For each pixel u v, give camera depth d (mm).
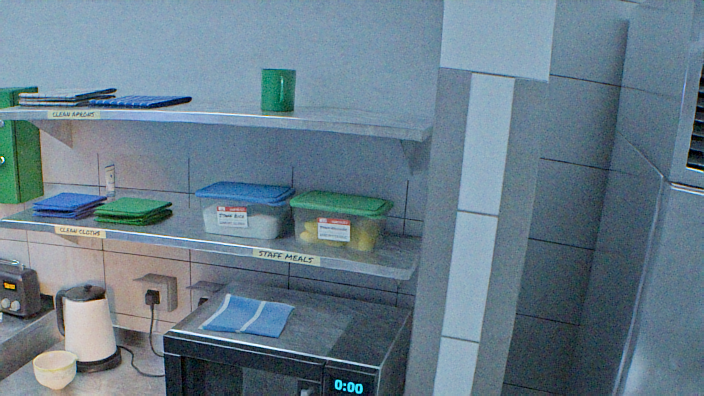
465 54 863
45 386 1897
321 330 1584
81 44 1752
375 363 1446
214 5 1595
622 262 1104
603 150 1461
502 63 853
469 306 1027
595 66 1381
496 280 993
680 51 763
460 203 962
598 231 1517
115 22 1693
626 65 1290
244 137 1737
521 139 890
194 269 1964
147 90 1759
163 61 1707
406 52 1510
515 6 811
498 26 831
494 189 936
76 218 1753
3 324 2073
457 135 917
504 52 845
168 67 1710
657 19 939
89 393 1873
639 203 1001
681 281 845
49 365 1920
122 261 2032
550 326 1697
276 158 1737
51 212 1775
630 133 1167
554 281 1642
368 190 1698
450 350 1069
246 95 1683
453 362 1077
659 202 862
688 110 748
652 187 904
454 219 974
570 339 1693
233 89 1686
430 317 1054
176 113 1470
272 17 1568
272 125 1416
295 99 1649
